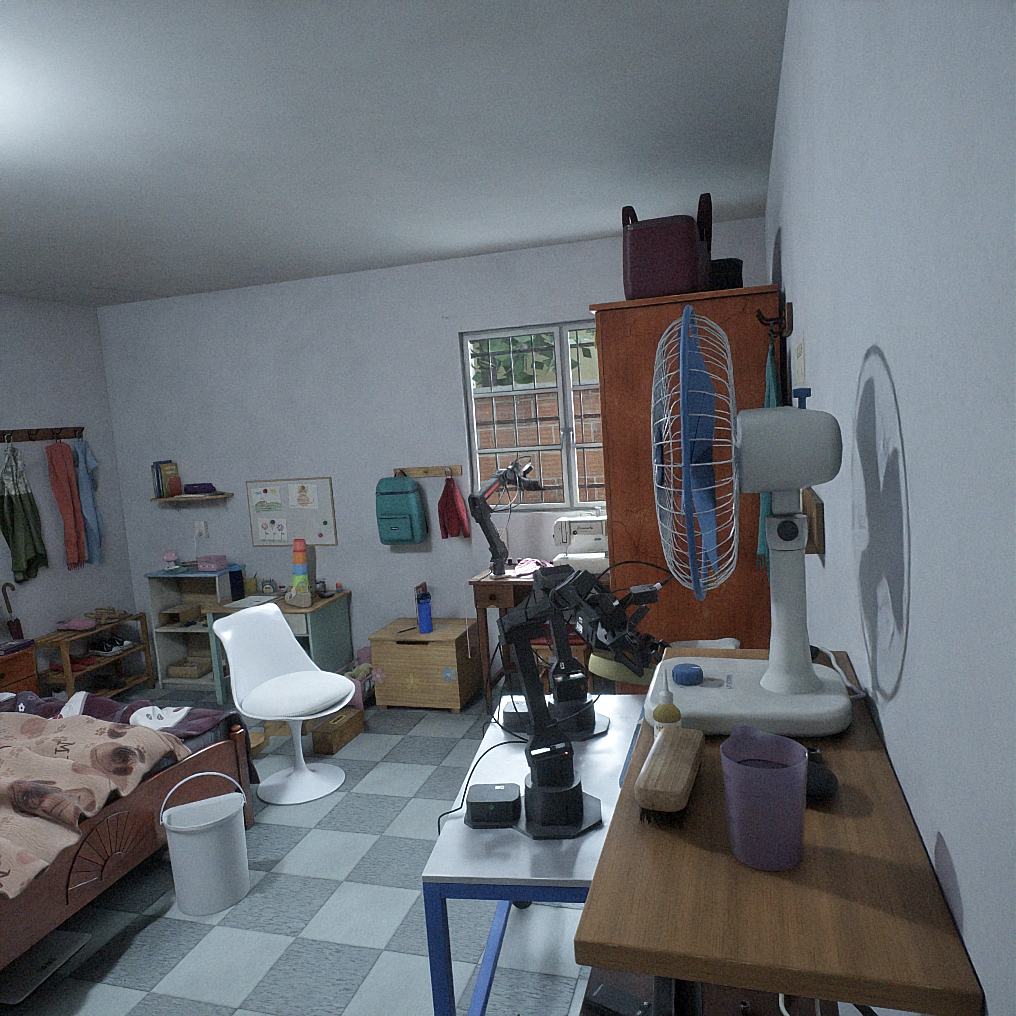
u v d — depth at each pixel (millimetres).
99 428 5026
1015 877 401
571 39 1852
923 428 573
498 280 4251
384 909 2556
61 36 1673
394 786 3414
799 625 865
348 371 4582
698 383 921
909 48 575
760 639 2435
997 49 384
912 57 566
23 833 2224
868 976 483
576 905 2506
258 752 3864
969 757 480
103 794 2416
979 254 424
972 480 453
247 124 2224
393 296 4439
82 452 4836
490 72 1999
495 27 1769
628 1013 1167
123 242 3444
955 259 472
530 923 2434
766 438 822
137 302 4940
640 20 1784
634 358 2432
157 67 1844
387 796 3327
